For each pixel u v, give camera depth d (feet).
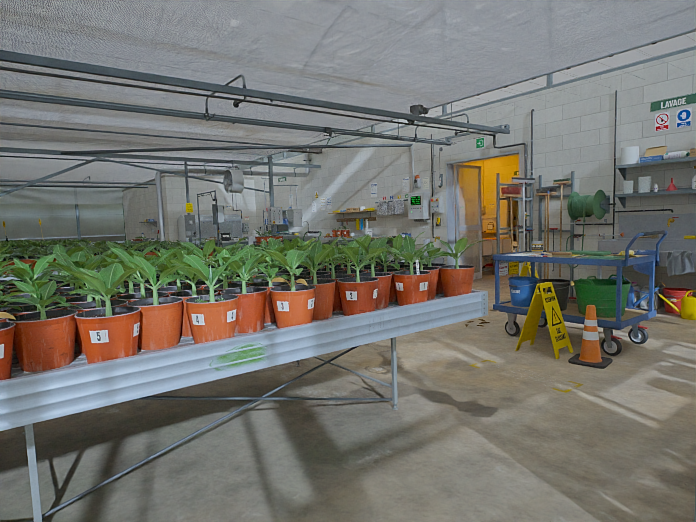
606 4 11.745
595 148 20.413
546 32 13.353
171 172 30.685
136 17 11.526
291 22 12.180
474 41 13.923
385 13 11.838
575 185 21.247
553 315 12.874
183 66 15.222
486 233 42.094
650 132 18.670
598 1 11.554
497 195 20.861
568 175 21.468
